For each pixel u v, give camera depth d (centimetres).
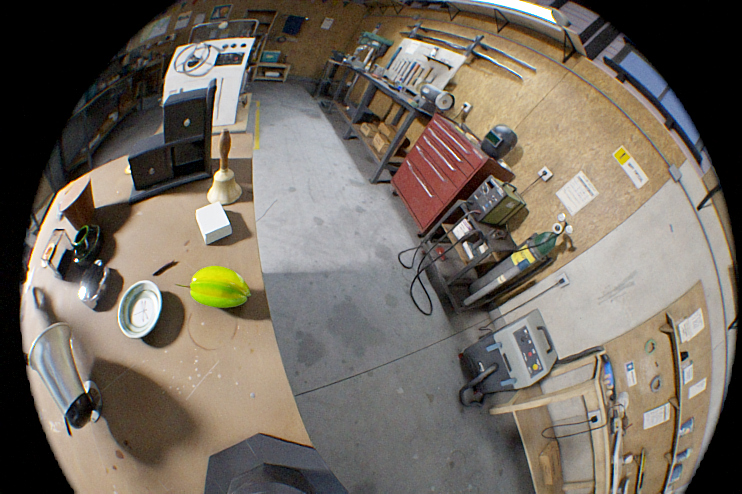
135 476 9.9
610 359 97.6
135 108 91.6
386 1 123.3
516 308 168.2
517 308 167.4
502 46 88.6
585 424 111.9
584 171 93.4
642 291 74.1
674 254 44.9
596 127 69.1
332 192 173.7
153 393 18.6
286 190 152.8
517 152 133.5
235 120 144.0
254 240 37.2
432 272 181.6
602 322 104.8
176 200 31.7
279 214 140.1
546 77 78.7
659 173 38.2
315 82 344.5
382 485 92.0
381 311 141.9
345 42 260.1
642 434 58.4
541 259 123.2
